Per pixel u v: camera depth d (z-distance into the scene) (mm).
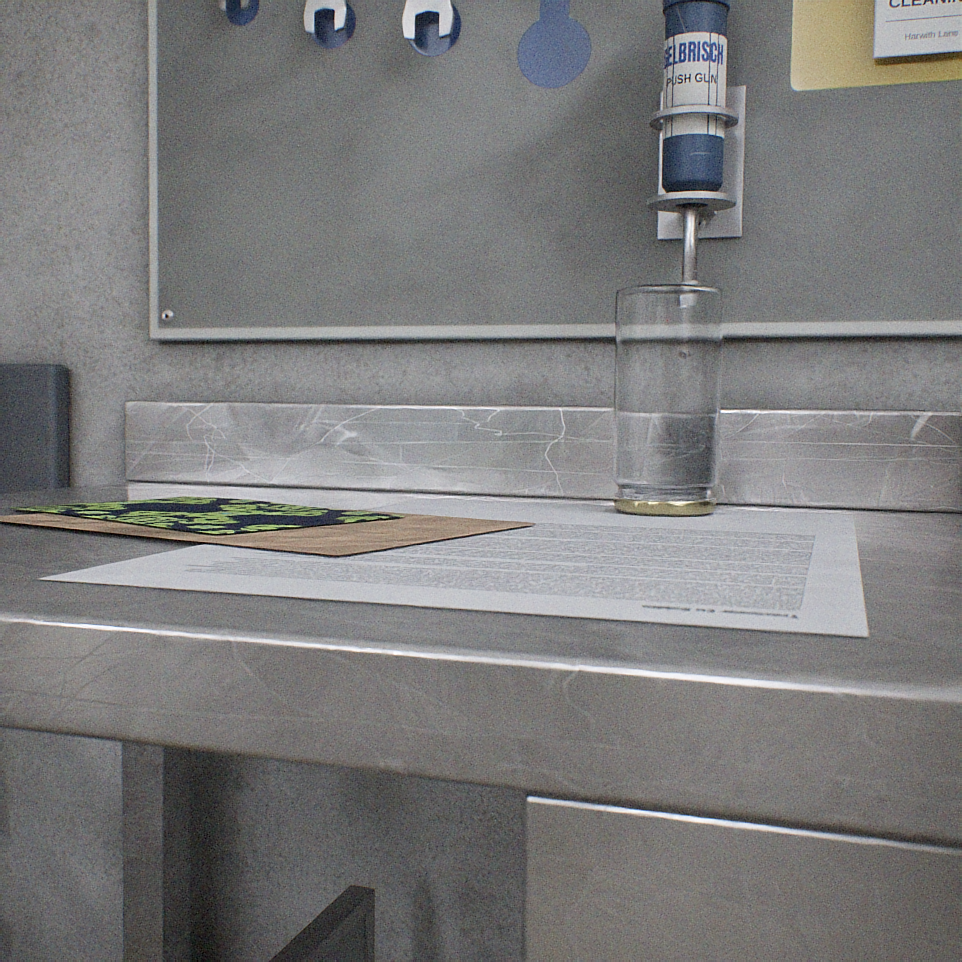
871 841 303
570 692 311
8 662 370
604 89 832
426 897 931
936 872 298
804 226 794
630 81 826
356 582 431
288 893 971
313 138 906
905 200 773
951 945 298
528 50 848
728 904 315
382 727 330
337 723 334
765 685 295
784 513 745
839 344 807
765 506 807
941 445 767
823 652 321
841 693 289
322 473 911
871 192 779
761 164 801
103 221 989
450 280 877
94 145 988
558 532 613
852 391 806
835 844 305
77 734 364
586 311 845
